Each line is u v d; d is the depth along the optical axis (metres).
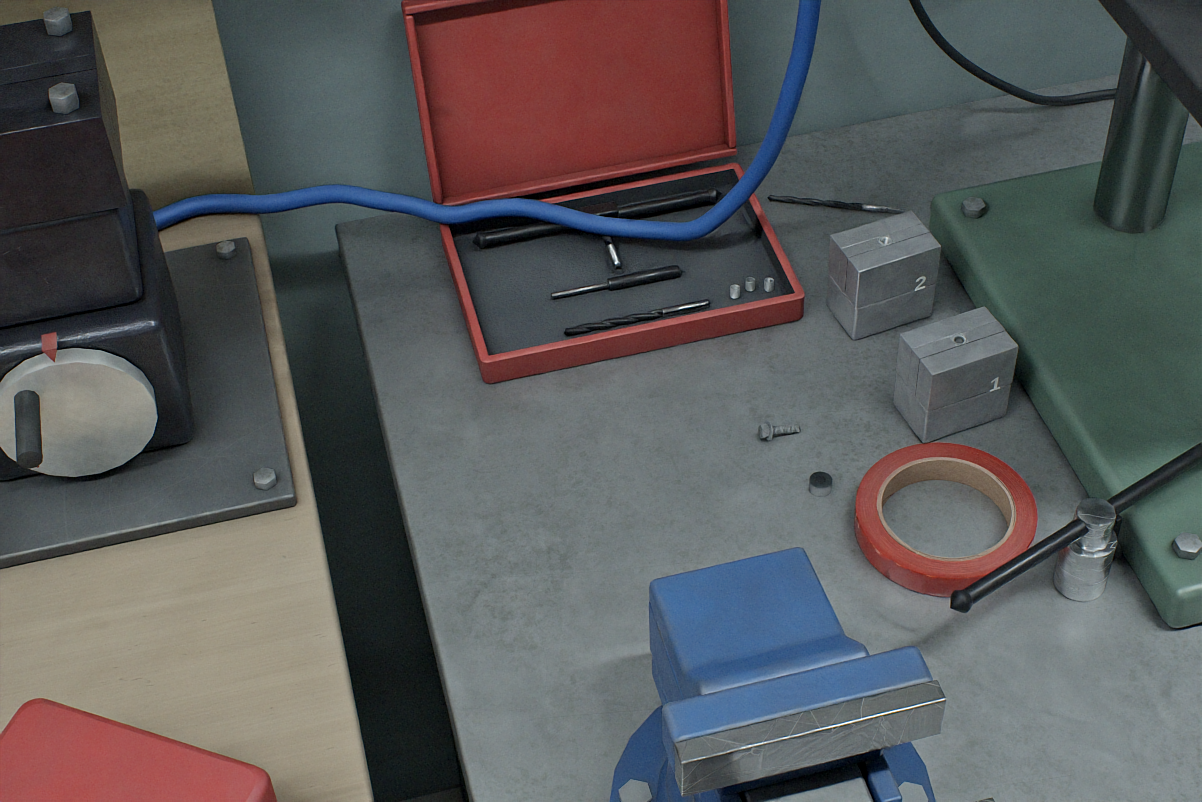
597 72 1.253
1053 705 0.990
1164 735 0.974
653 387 1.173
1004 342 1.101
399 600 1.643
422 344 1.209
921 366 1.094
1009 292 1.171
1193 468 1.060
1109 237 1.205
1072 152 1.325
